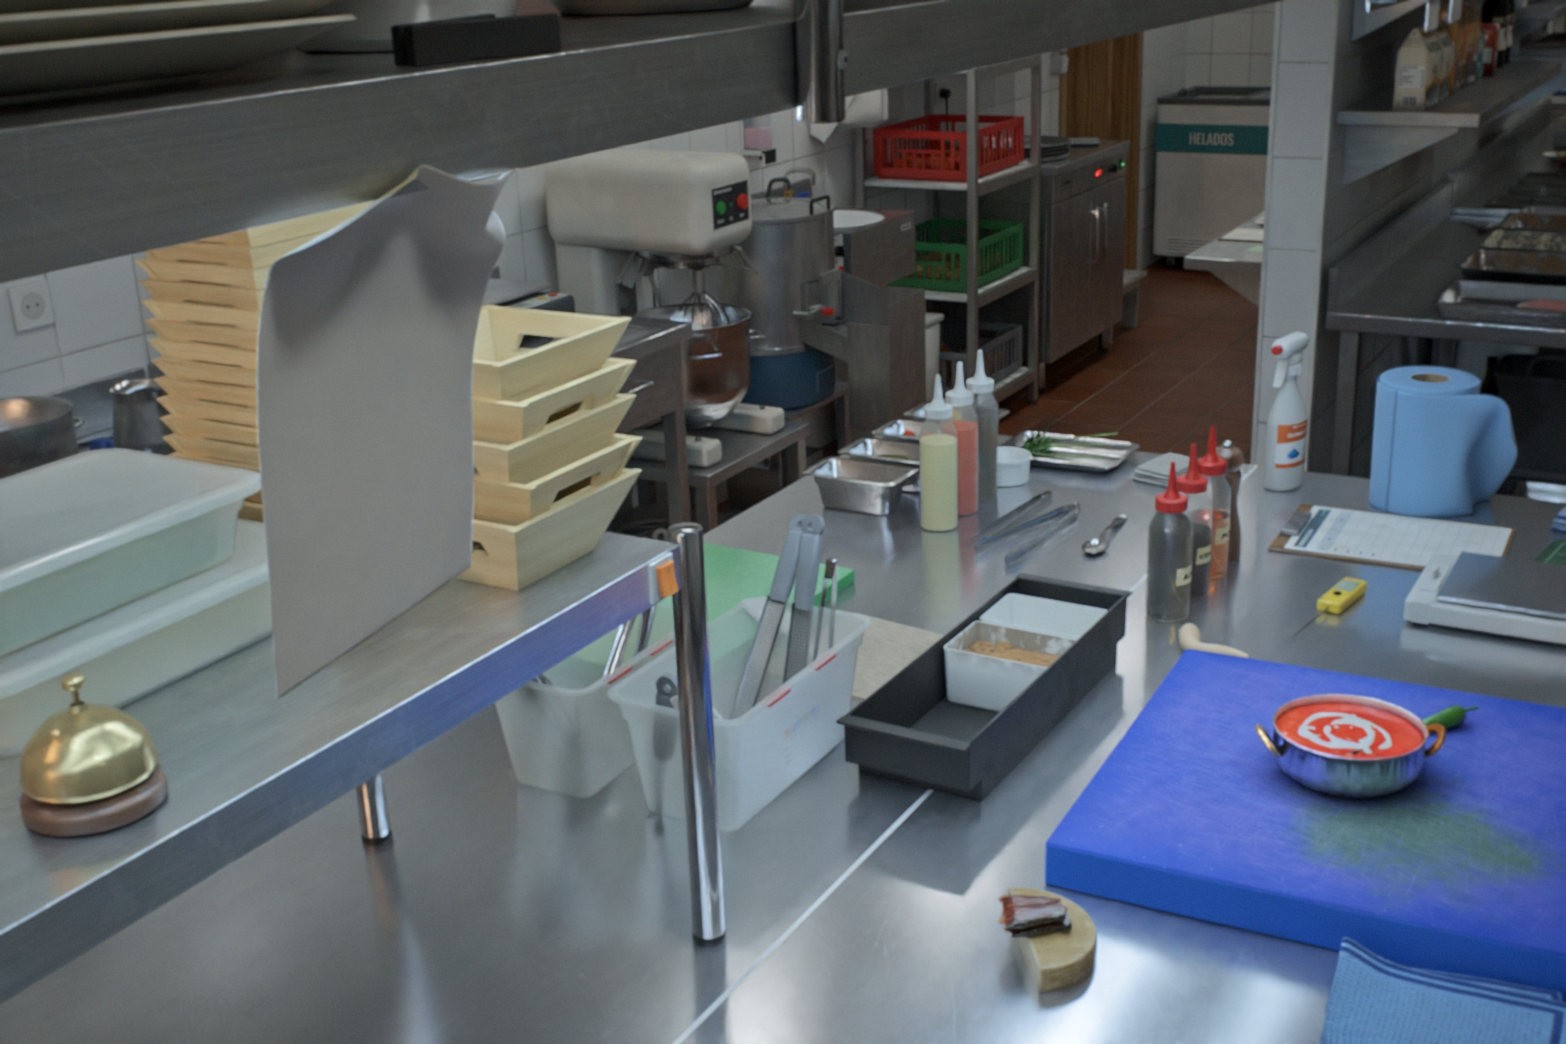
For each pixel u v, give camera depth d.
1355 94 3.934
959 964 1.622
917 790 1.947
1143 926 1.671
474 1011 1.581
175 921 1.746
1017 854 1.807
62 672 1.177
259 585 1.323
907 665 2.063
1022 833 1.847
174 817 1.087
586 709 1.896
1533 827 1.722
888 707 2.029
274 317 0.634
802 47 0.892
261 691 1.264
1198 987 1.574
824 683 1.975
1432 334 3.789
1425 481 2.709
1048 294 6.459
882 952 1.646
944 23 1.054
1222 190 8.462
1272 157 3.823
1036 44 1.181
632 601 1.475
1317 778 1.776
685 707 1.583
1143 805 1.794
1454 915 1.579
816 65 0.891
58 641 1.194
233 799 1.107
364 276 0.677
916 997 1.575
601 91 0.765
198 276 1.438
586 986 1.611
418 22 0.702
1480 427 2.679
